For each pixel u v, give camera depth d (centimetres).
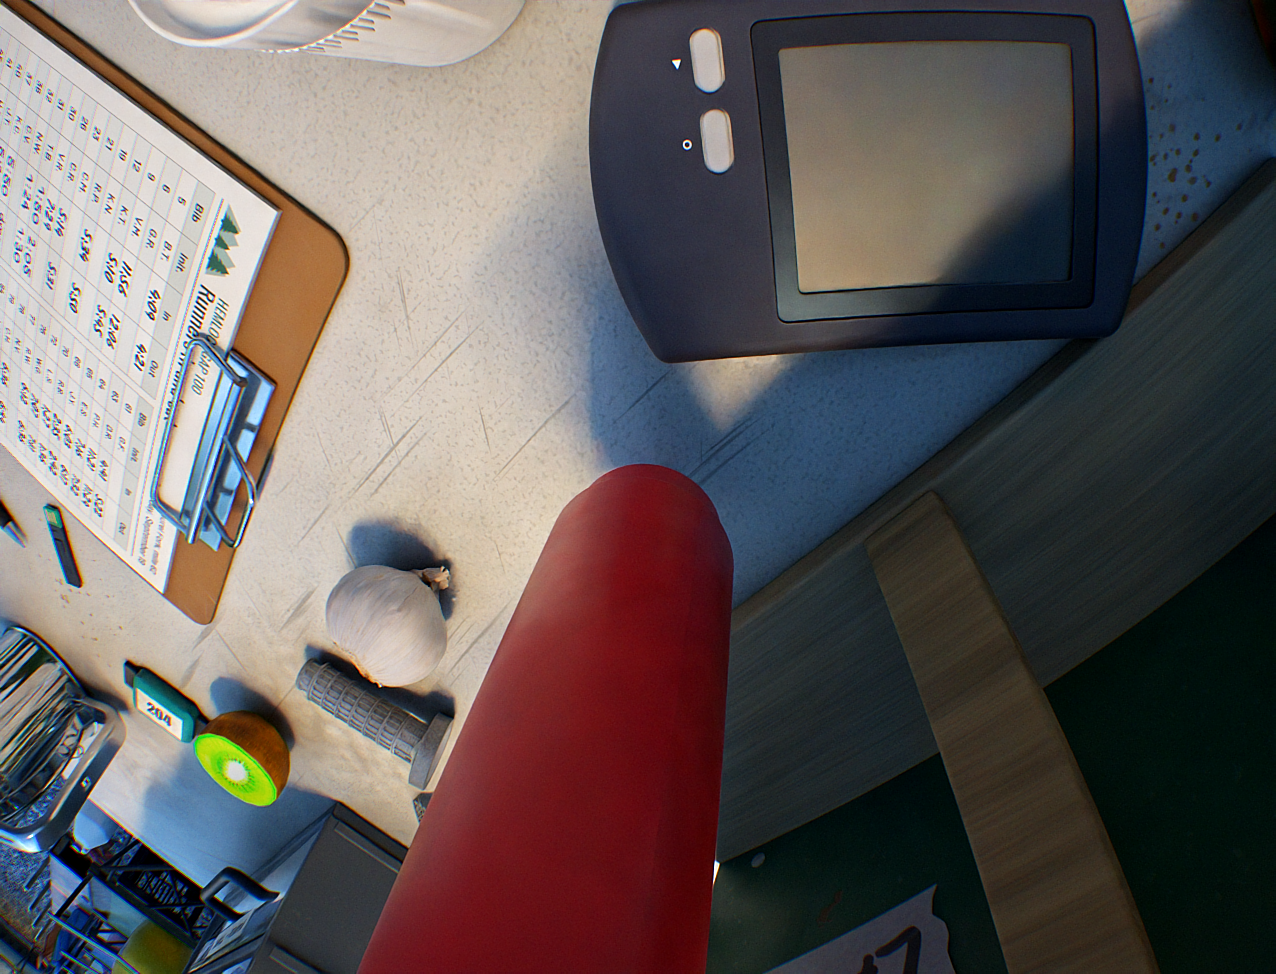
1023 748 14.1
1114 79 13.8
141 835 48.0
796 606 23.9
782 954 22.6
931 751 26.3
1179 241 17.4
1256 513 19.4
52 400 25.9
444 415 24.0
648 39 15.5
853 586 23.2
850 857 24.9
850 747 26.7
